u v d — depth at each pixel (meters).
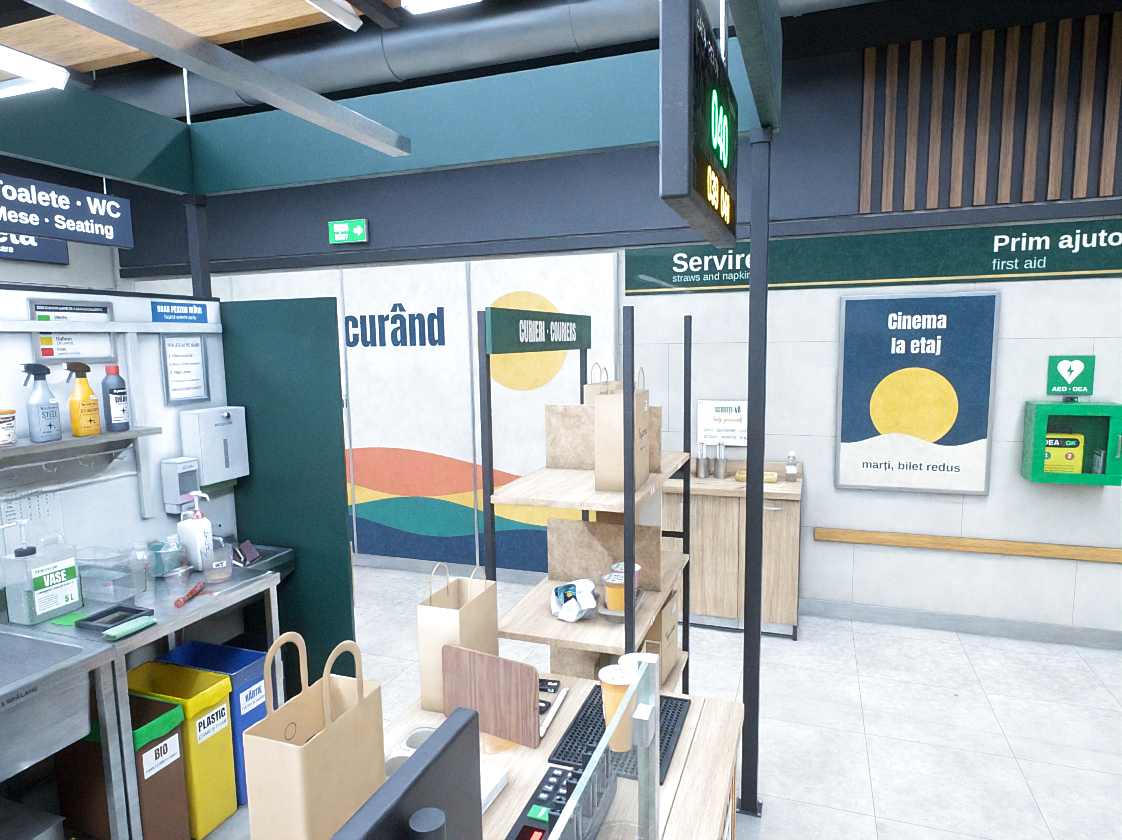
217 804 2.684
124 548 2.974
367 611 4.831
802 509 4.571
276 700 2.945
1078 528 4.056
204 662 3.042
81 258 6.100
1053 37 3.809
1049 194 3.874
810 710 3.457
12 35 1.991
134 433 2.740
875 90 4.129
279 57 4.497
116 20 1.554
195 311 3.279
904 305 4.192
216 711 2.665
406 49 4.208
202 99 4.827
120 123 2.958
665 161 0.976
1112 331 3.885
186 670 2.789
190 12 1.771
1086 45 3.737
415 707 1.810
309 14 1.657
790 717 3.397
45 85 2.008
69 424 2.740
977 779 2.901
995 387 4.111
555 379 5.016
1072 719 3.337
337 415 3.256
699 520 4.342
